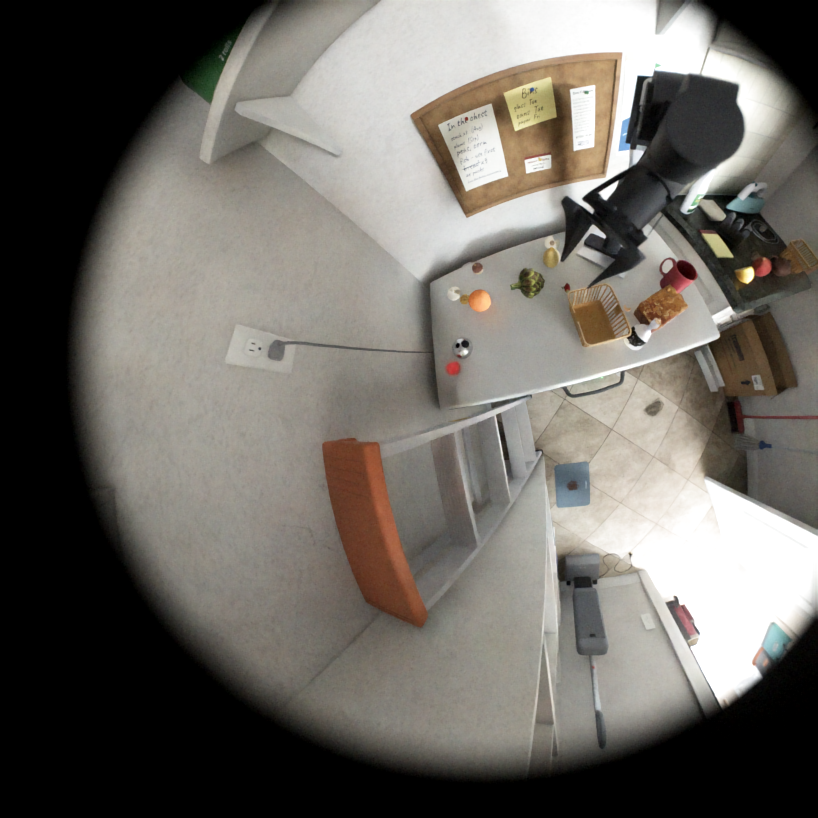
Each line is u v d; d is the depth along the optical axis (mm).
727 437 546
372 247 474
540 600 169
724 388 623
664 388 878
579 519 903
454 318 616
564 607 524
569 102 138
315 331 272
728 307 241
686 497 600
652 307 327
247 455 107
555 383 447
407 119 169
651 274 379
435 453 394
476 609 167
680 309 292
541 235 609
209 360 80
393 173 291
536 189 397
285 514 121
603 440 994
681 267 288
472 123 203
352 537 169
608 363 401
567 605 533
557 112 168
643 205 91
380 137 190
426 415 590
